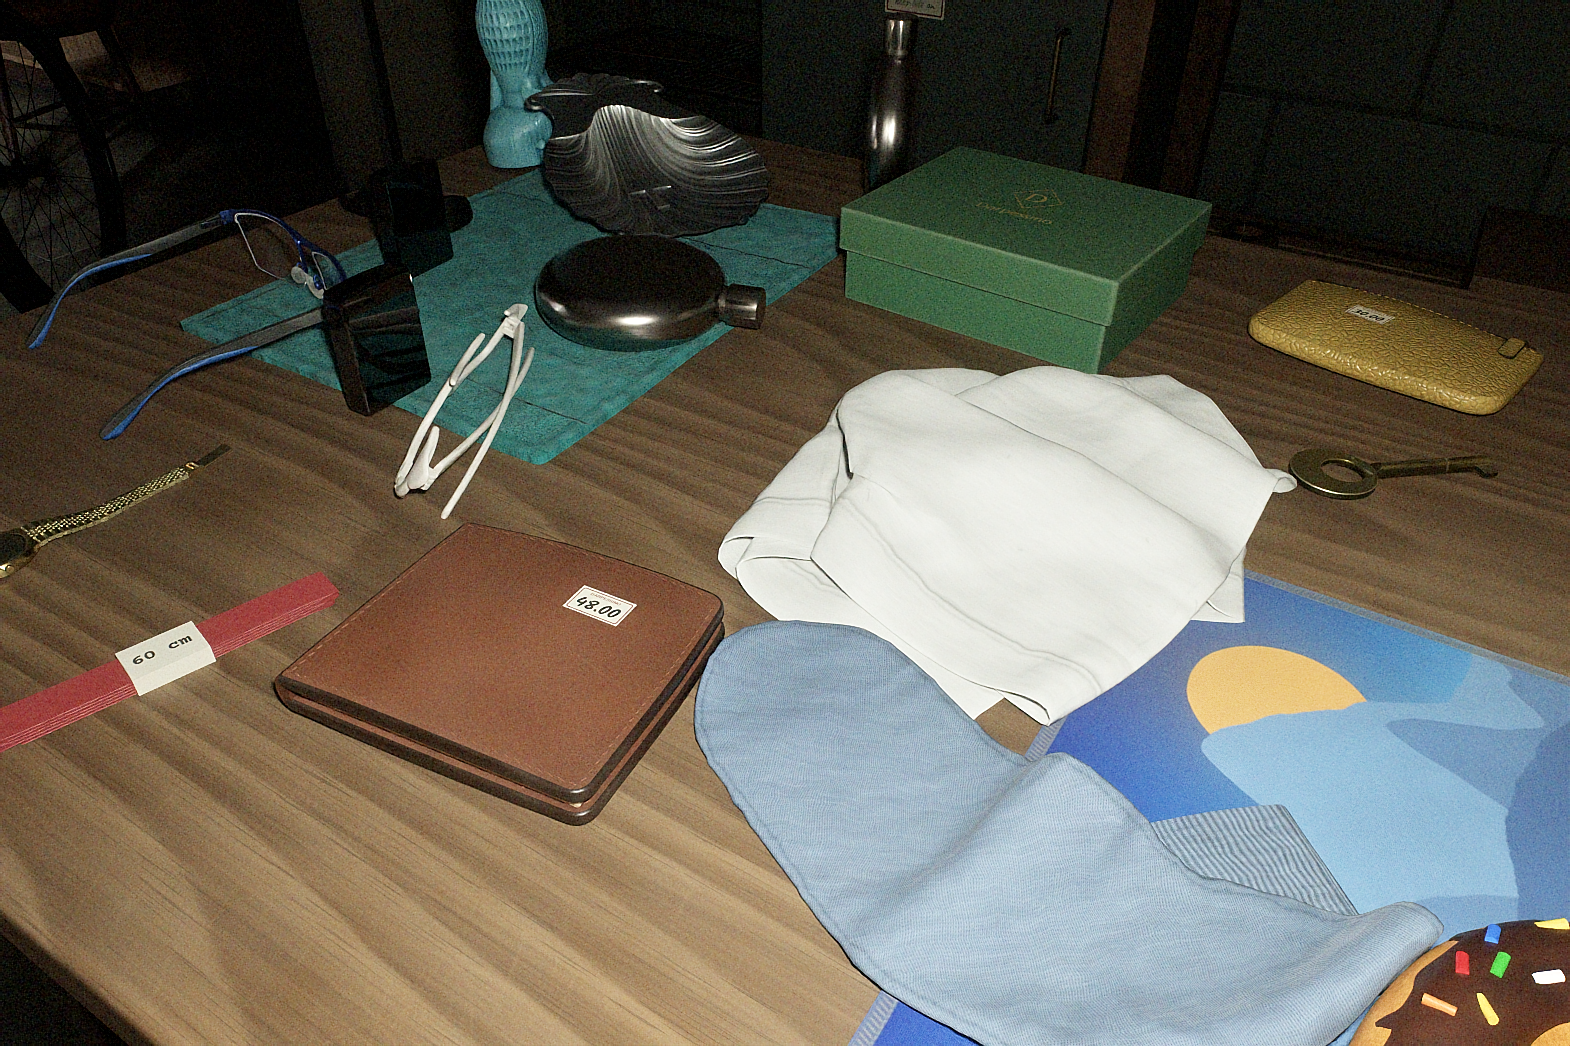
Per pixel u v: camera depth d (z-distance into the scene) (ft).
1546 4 5.764
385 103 7.960
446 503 1.452
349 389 1.580
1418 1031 0.753
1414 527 1.436
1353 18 6.240
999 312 1.790
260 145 10.193
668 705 1.136
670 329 1.728
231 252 2.089
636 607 1.197
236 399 1.658
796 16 5.940
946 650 1.215
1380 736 1.130
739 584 1.327
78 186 9.304
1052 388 1.537
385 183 1.849
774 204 2.322
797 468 1.450
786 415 1.641
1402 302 1.828
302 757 1.104
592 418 1.602
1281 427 1.631
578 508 1.447
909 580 1.276
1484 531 1.431
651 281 1.766
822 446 1.484
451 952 0.935
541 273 1.803
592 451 1.556
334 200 2.308
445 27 8.191
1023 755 1.118
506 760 1.029
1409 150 6.416
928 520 1.319
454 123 8.550
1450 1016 0.756
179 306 1.904
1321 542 1.408
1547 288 5.033
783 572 1.332
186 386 1.687
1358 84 6.386
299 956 0.930
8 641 1.232
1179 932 0.930
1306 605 1.293
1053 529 1.325
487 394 1.653
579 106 2.261
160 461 1.522
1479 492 1.502
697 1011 0.896
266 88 10.204
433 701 1.082
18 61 11.327
